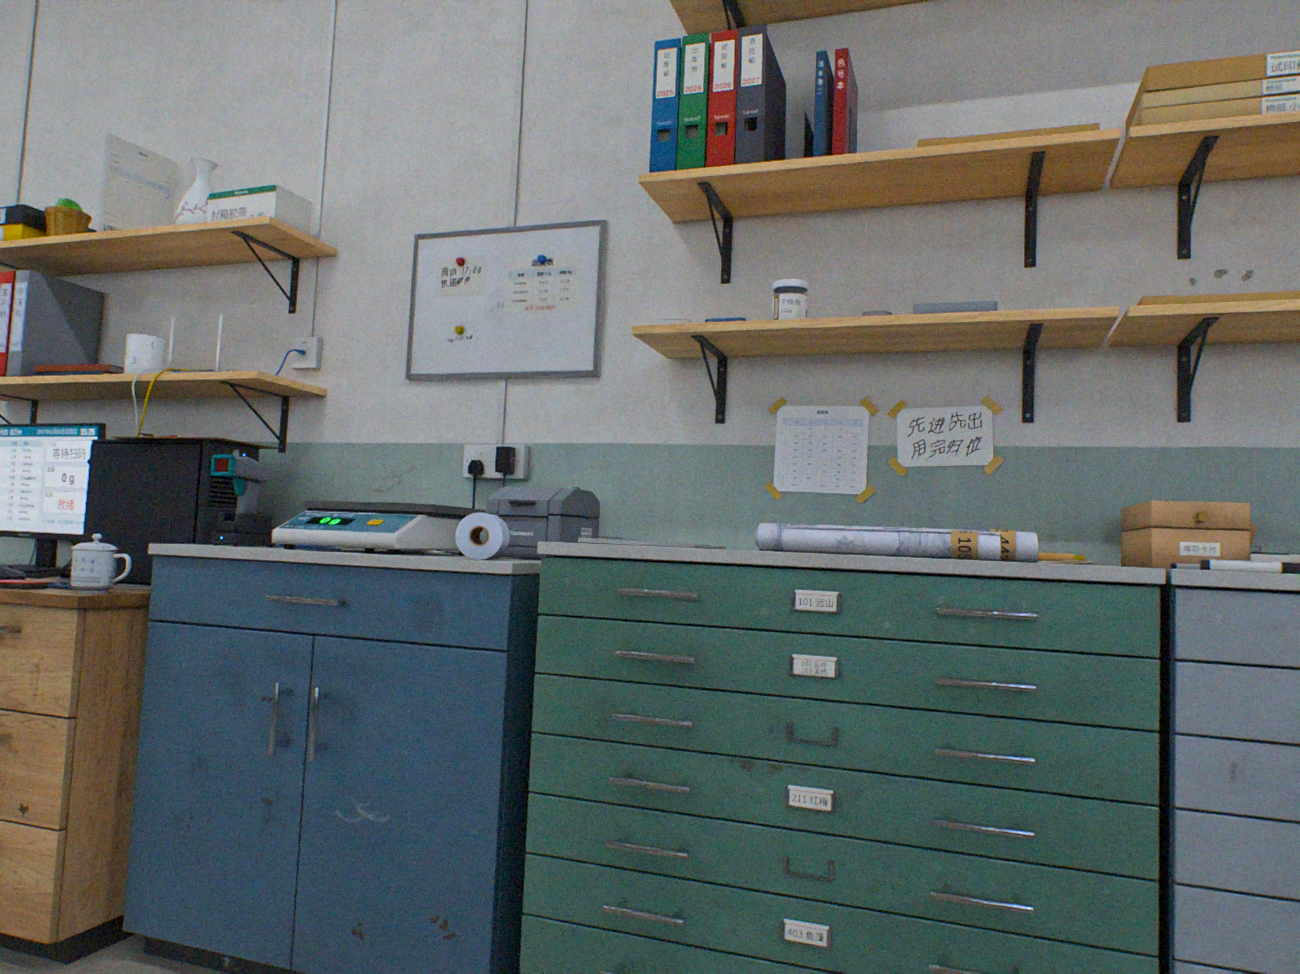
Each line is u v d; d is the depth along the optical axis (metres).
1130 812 1.281
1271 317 1.665
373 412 2.530
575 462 2.322
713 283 2.243
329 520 1.972
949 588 1.382
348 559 1.791
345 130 2.641
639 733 1.520
